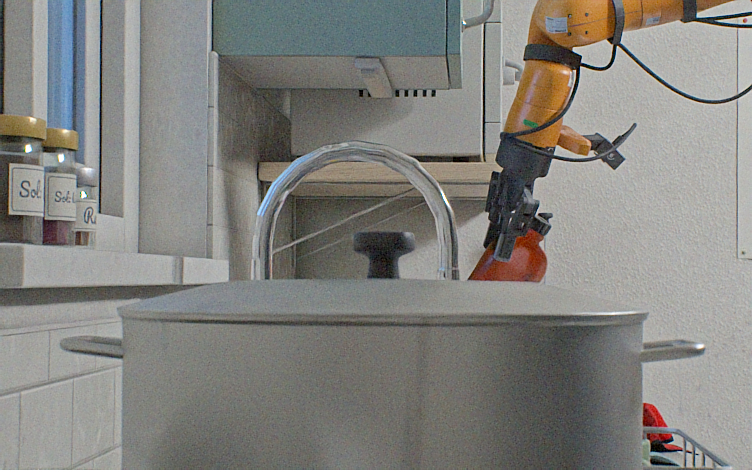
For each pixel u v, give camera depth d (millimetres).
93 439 1374
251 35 2017
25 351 1165
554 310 742
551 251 2905
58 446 1260
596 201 2904
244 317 725
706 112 2899
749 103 2893
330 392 713
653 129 2903
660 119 2903
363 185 2521
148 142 1990
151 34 1994
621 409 778
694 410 2883
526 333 729
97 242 1770
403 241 840
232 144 2145
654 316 2892
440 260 1654
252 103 2337
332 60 2062
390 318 710
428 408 713
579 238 2903
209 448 737
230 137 2127
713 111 2898
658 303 2892
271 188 1665
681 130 2900
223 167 2068
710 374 2883
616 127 2906
